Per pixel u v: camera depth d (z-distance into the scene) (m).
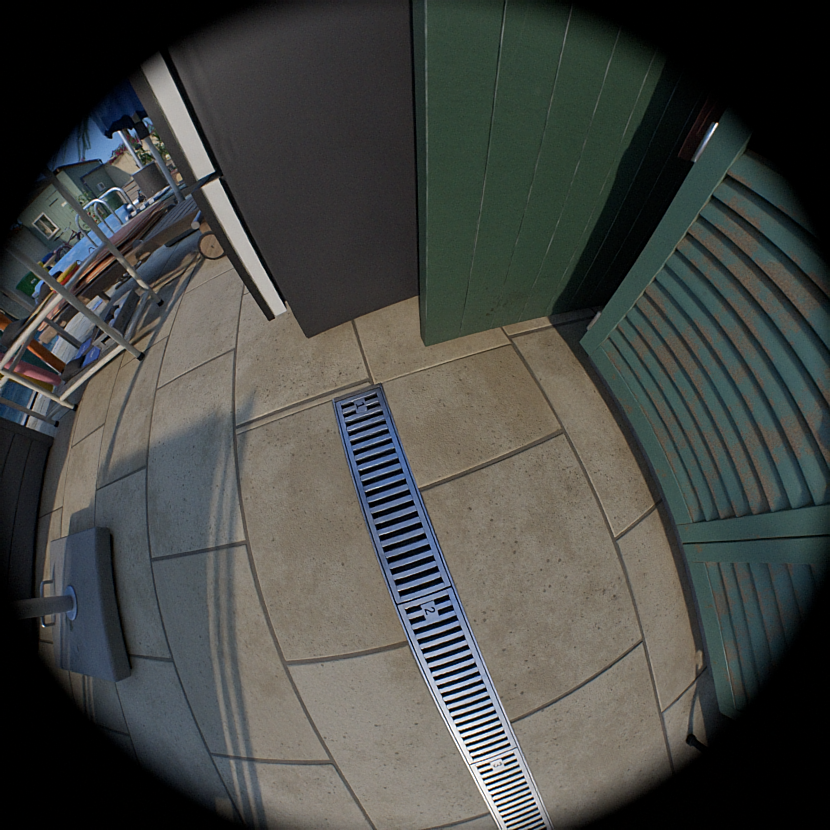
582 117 0.184
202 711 0.270
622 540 0.446
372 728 0.301
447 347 0.667
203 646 0.358
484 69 0.132
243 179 0.271
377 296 0.673
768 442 0.165
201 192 0.247
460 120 0.197
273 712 0.303
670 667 0.276
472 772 0.233
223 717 0.274
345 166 0.336
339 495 0.523
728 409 0.232
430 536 0.485
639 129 0.183
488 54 0.115
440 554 0.469
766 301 0.130
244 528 0.493
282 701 0.320
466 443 0.560
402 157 0.357
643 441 0.444
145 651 0.316
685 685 0.237
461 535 0.482
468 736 0.290
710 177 0.123
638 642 0.333
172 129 0.139
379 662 0.377
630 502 0.479
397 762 0.256
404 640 0.398
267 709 0.305
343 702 0.331
